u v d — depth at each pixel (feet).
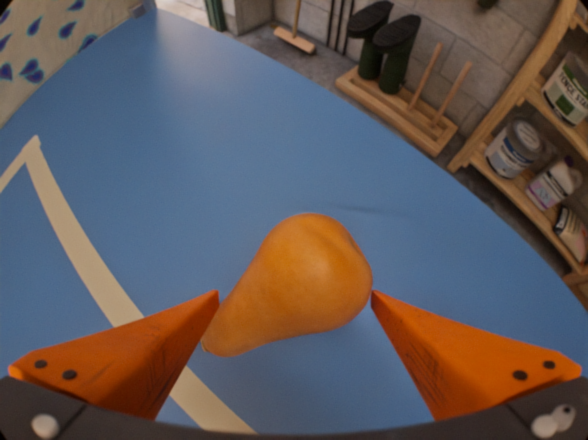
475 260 0.965
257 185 1.054
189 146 1.116
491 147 3.358
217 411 0.769
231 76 1.272
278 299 0.445
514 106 3.126
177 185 1.049
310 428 0.759
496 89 3.181
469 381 0.196
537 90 2.305
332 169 1.087
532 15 1.988
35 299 0.857
